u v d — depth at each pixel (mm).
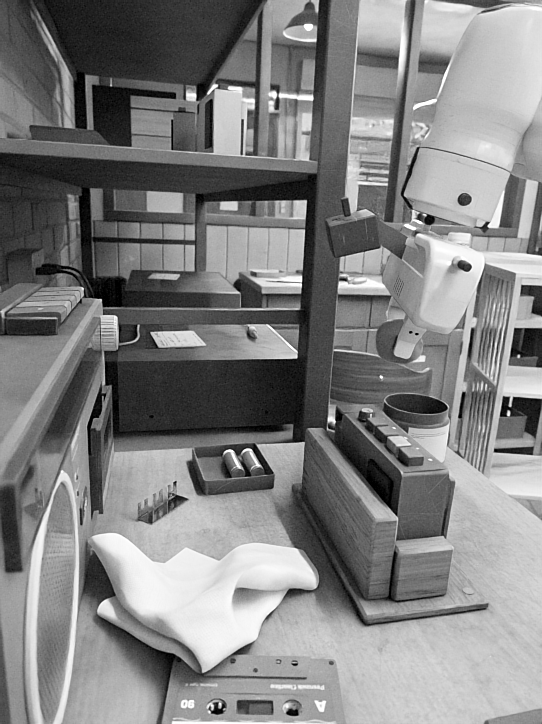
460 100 484
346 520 438
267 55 2396
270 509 537
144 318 706
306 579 415
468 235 2655
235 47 1427
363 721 317
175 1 1207
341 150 691
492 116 478
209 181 1039
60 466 284
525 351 3060
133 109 1223
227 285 1414
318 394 776
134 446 780
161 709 319
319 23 675
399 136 2653
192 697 315
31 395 272
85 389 399
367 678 347
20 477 203
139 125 1234
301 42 6061
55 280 1677
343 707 314
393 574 402
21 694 226
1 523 198
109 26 1402
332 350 763
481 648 376
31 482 244
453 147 492
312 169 693
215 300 1282
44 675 260
